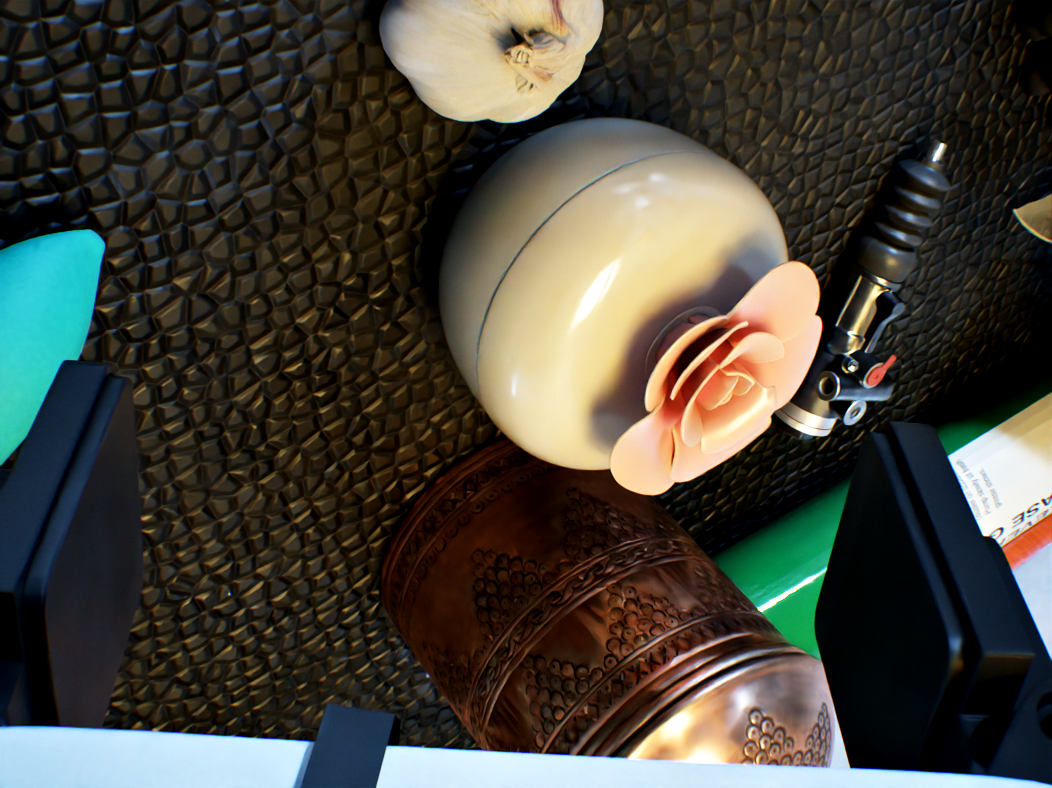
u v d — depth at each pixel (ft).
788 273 1.087
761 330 1.125
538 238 1.077
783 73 1.356
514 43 0.975
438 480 1.421
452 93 1.009
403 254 1.223
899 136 1.520
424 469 1.408
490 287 1.102
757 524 1.847
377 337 1.264
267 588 1.382
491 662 1.319
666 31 1.238
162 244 1.076
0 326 0.928
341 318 1.227
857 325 1.579
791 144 1.426
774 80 1.355
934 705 0.427
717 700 1.211
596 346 1.092
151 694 1.378
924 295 1.744
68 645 0.424
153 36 0.967
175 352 1.145
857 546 0.518
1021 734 0.393
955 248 1.720
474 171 1.212
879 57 1.422
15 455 1.113
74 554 0.426
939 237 1.685
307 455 1.303
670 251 1.079
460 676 1.356
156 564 1.276
